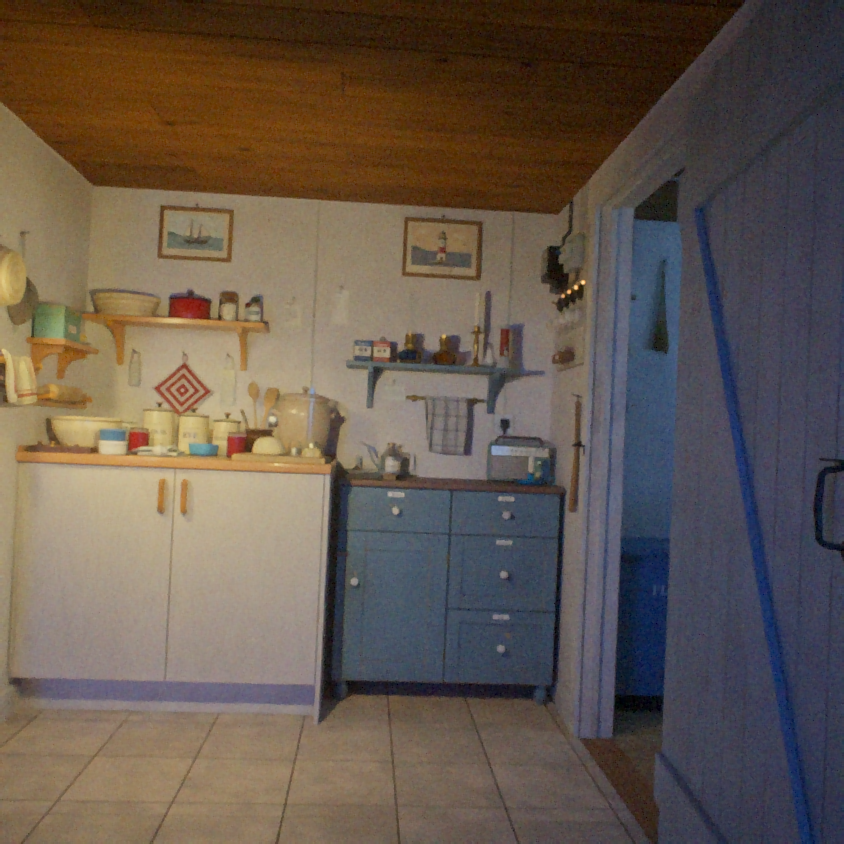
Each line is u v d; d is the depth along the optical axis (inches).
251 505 110.88
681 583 72.04
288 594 111.06
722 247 65.25
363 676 120.99
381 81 88.44
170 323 126.85
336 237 135.44
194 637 110.20
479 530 122.32
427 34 77.58
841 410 44.74
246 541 110.78
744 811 55.71
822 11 49.26
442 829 83.46
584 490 111.42
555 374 135.04
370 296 135.69
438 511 121.96
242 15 75.57
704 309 66.83
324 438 125.85
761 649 52.32
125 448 111.37
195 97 95.03
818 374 47.66
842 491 44.23
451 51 80.80
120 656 109.55
